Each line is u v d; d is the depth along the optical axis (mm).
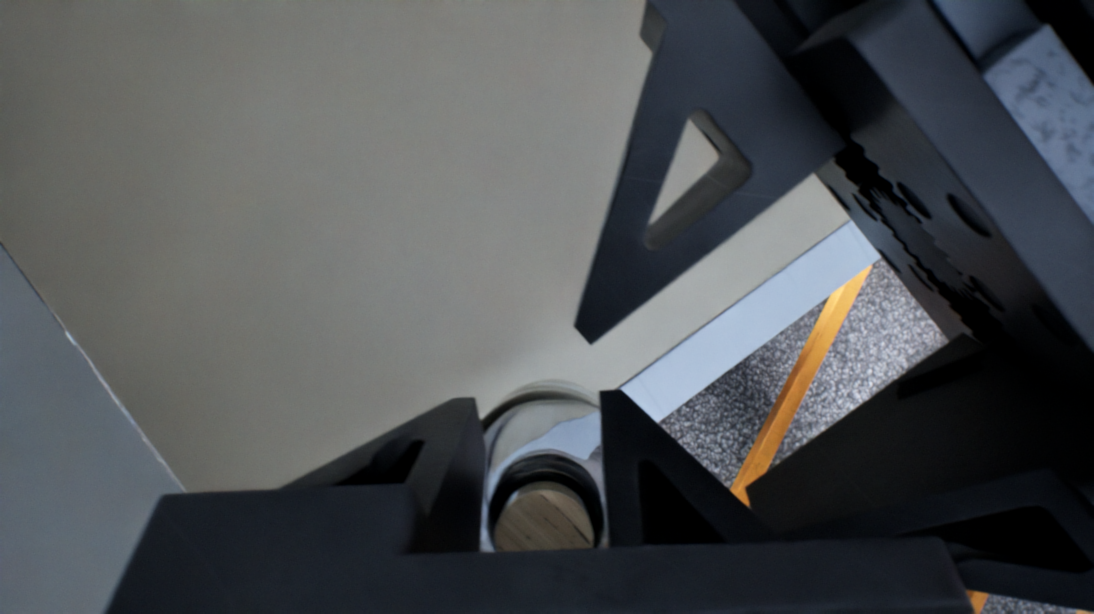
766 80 94
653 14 98
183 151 385
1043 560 93
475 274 404
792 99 94
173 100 385
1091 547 87
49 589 249
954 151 70
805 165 96
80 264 378
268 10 392
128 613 73
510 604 70
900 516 98
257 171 390
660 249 102
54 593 250
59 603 249
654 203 100
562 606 70
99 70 381
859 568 70
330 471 102
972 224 79
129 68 383
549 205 410
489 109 406
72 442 318
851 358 1216
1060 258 71
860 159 112
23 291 363
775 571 70
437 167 402
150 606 74
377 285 397
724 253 422
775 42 109
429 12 403
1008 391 99
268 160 391
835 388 1212
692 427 1179
